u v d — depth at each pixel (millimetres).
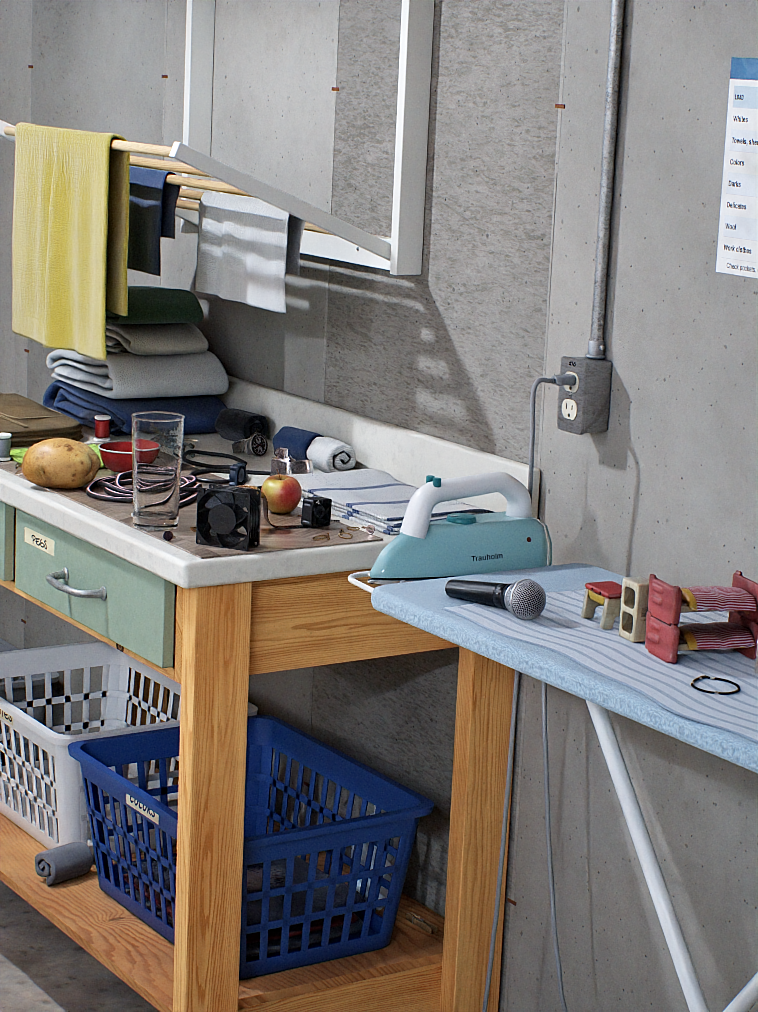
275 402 3851
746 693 2455
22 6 4658
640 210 3023
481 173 3326
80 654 4161
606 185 3054
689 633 2570
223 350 4037
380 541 3129
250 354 3955
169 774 3750
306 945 3319
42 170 3619
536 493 3256
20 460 3564
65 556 3292
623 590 2655
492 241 3316
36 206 3669
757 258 2834
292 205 3352
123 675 4198
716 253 2900
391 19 3497
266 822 3754
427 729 3565
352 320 3661
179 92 4104
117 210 3480
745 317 2863
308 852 3262
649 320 3025
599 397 3095
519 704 3348
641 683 2474
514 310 3283
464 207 3369
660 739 3073
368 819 3290
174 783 4129
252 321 3940
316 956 3337
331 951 3351
